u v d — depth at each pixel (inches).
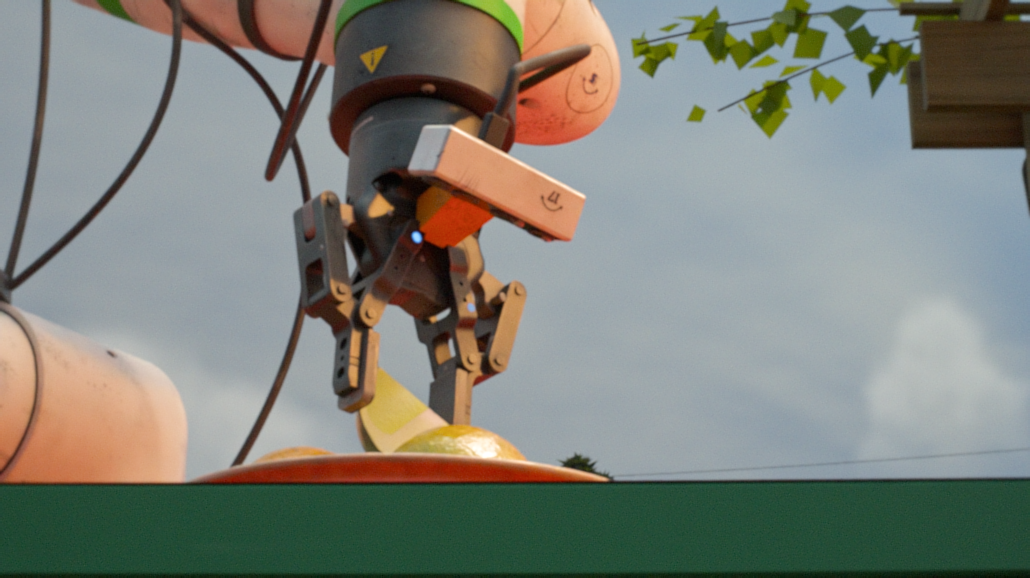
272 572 24.85
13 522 25.18
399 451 36.10
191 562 24.93
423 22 42.44
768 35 188.18
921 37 164.51
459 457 34.78
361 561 24.86
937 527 24.73
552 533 24.89
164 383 53.80
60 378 49.63
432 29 42.36
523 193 40.10
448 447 35.66
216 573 24.87
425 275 41.22
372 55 42.32
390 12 42.74
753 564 24.66
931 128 169.22
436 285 41.33
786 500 24.92
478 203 39.93
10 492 25.31
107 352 52.43
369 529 24.99
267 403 52.98
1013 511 24.76
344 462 34.72
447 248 41.49
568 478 35.57
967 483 24.91
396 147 41.48
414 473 34.70
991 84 162.42
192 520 25.11
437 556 24.84
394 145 41.52
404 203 41.60
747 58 187.65
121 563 24.95
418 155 39.56
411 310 41.55
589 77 48.92
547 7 46.87
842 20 184.10
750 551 24.72
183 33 56.22
